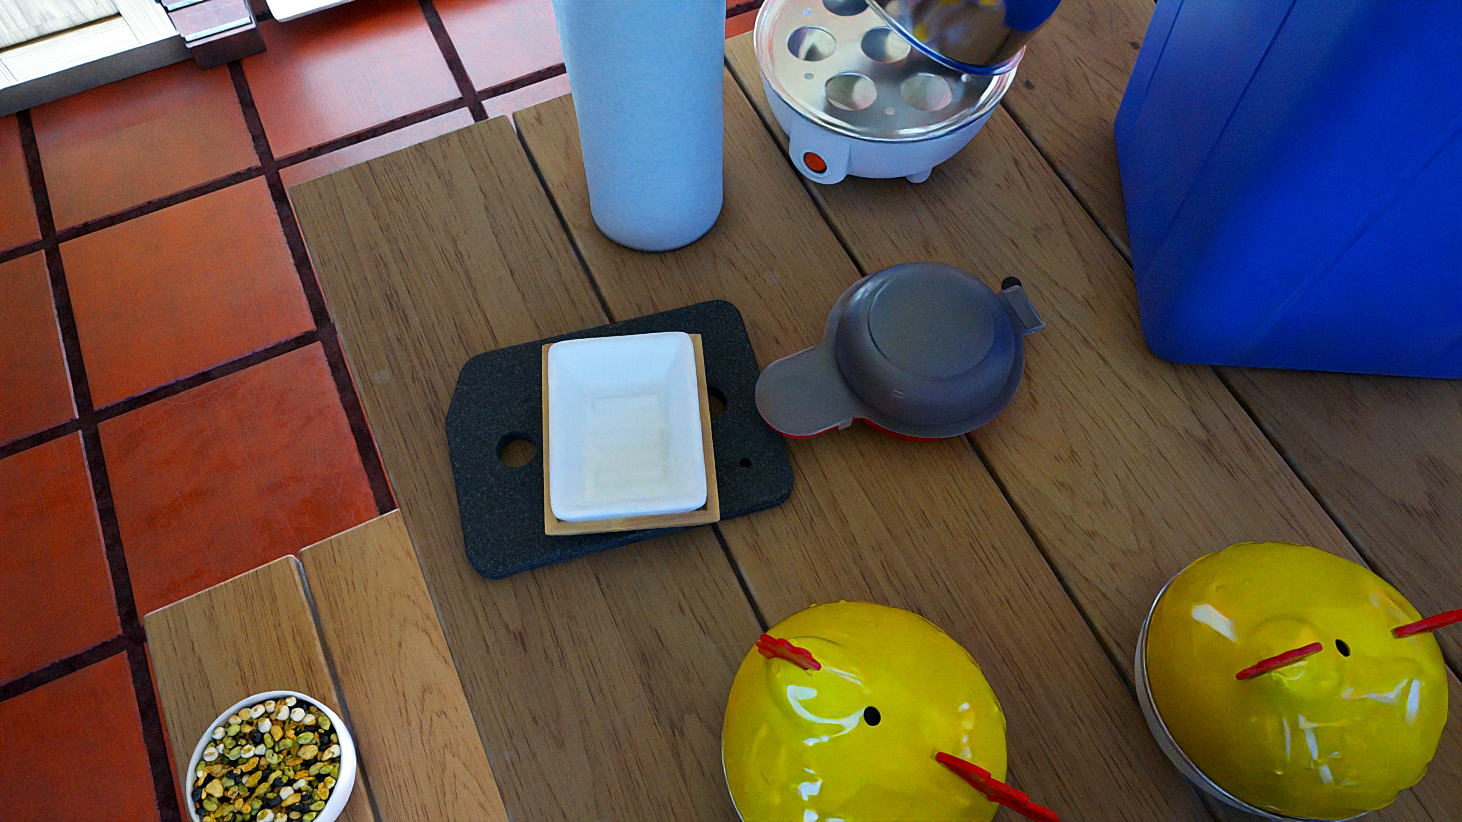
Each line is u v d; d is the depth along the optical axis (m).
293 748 0.804
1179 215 0.614
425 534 0.620
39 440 1.500
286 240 1.663
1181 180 0.610
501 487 0.621
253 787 0.792
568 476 0.580
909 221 0.727
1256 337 0.627
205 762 0.798
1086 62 0.798
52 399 1.527
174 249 1.652
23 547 1.420
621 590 0.603
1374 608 0.483
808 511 0.626
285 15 1.814
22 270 1.634
